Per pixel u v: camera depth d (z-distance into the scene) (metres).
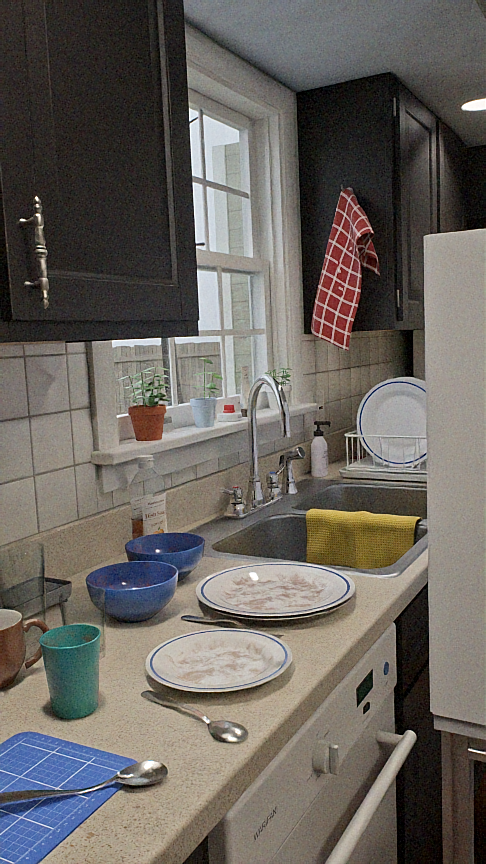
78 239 0.997
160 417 1.644
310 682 0.956
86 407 1.499
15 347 1.328
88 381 1.502
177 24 1.186
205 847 0.789
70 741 0.840
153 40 1.140
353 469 2.294
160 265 1.169
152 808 0.712
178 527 1.769
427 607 1.512
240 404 2.058
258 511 1.901
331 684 1.000
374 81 2.207
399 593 1.272
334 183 2.308
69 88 0.976
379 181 2.239
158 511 1.492
